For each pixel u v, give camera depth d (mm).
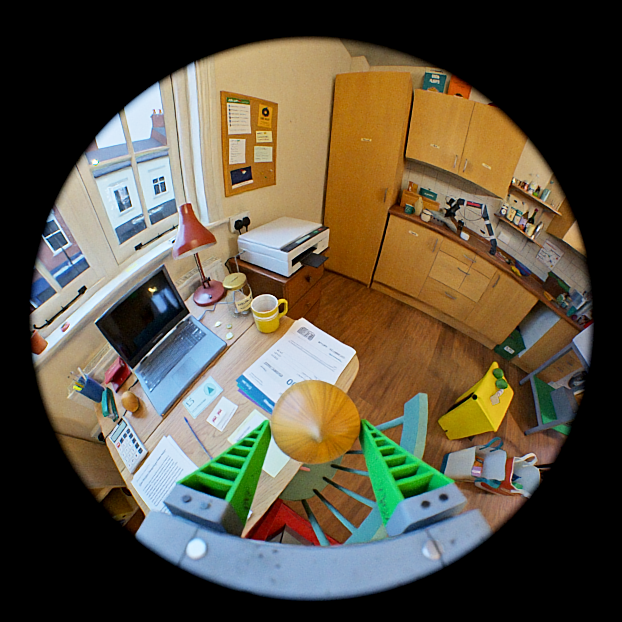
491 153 595
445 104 532
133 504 386
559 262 726
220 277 897
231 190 759
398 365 1369
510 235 1044
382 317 1715
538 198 564
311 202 1458
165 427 348
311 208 1506
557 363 814
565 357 723
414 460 68
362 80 563
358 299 1866
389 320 1694
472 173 819
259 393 462
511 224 879
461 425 809
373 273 1906
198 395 435
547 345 865
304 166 1120
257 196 945
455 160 825
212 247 865
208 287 712
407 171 1364
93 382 304
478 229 1285
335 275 2124
